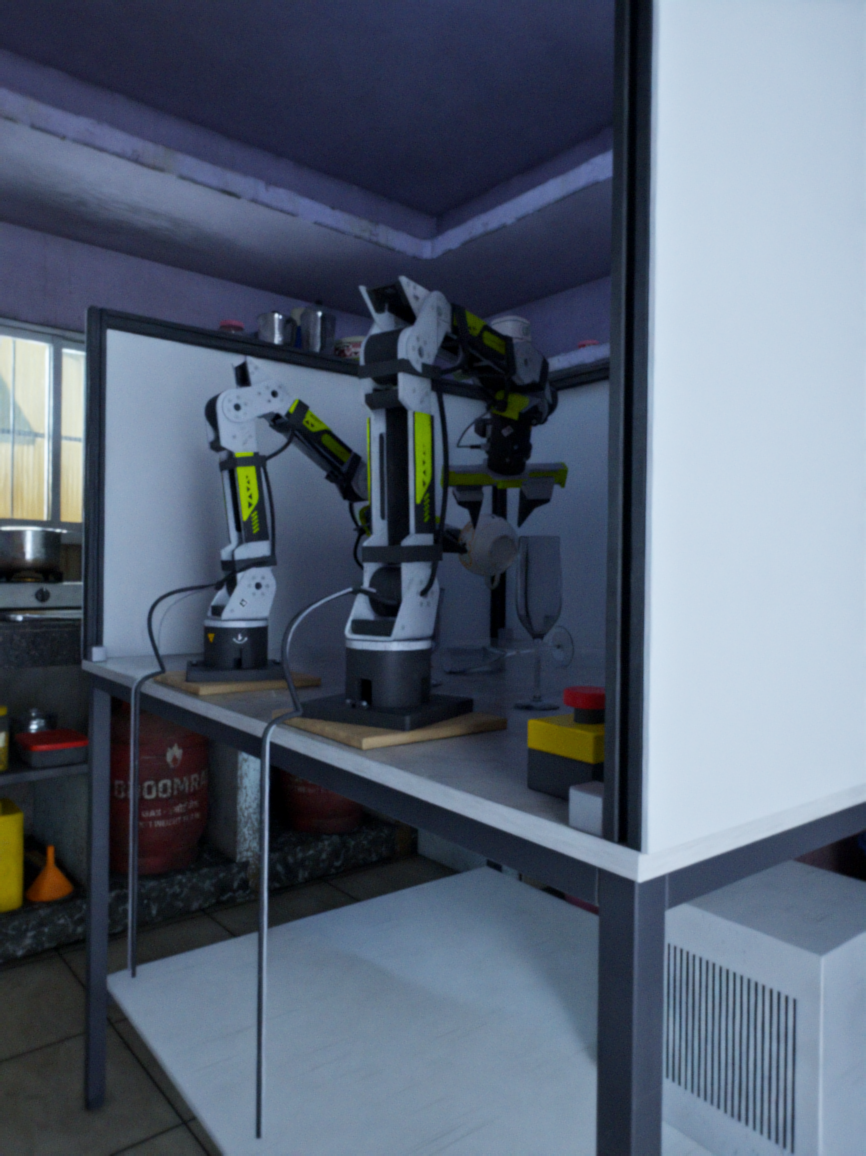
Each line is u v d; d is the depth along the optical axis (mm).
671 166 482
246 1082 1191
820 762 603
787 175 565
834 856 1976
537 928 1723
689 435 496
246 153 3073
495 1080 1203
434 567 881
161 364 1564
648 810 476
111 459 1507
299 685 1152
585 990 1468
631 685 486
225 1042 1291
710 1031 1060
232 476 1216
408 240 2762
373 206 3458
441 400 886
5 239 2544
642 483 481
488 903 1850
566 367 2662
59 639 2038
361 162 3205
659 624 479
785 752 571
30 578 2282
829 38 601
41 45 2514
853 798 650
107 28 2432
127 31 2444
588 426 1879
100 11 2358
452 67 2598
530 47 2494
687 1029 1087
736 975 1031
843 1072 978
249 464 1160
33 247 2596
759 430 546
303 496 1759
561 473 1166
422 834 2805
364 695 903
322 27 2414
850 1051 989
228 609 1149
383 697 829
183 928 2205
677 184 486
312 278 2990
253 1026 1337
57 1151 1355
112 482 1509
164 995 1431
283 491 1729
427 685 858
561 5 2308
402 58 2555
